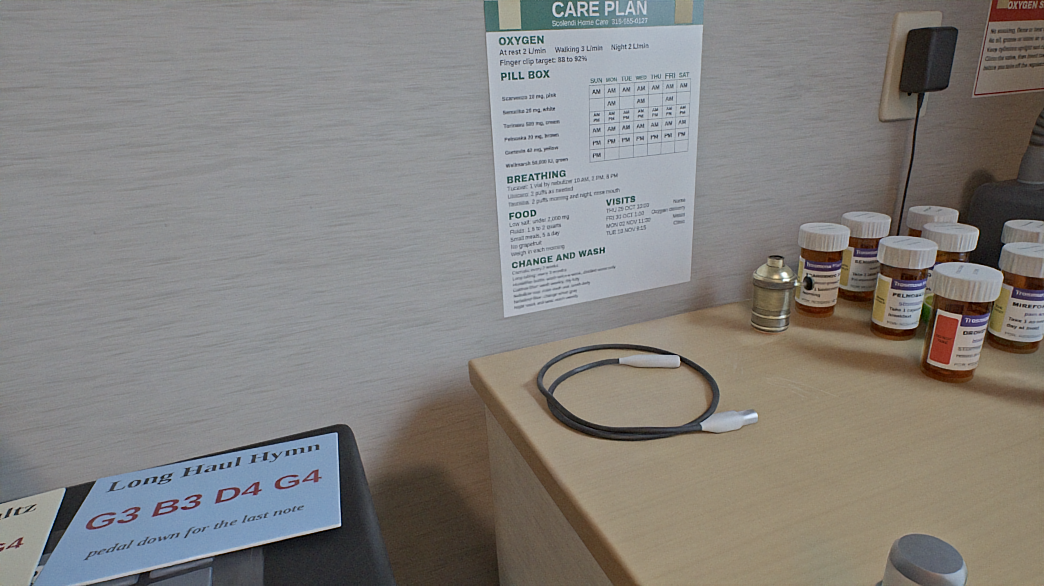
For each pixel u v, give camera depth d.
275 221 0.505
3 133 0.422
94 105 0.436
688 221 0.656
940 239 0.566
